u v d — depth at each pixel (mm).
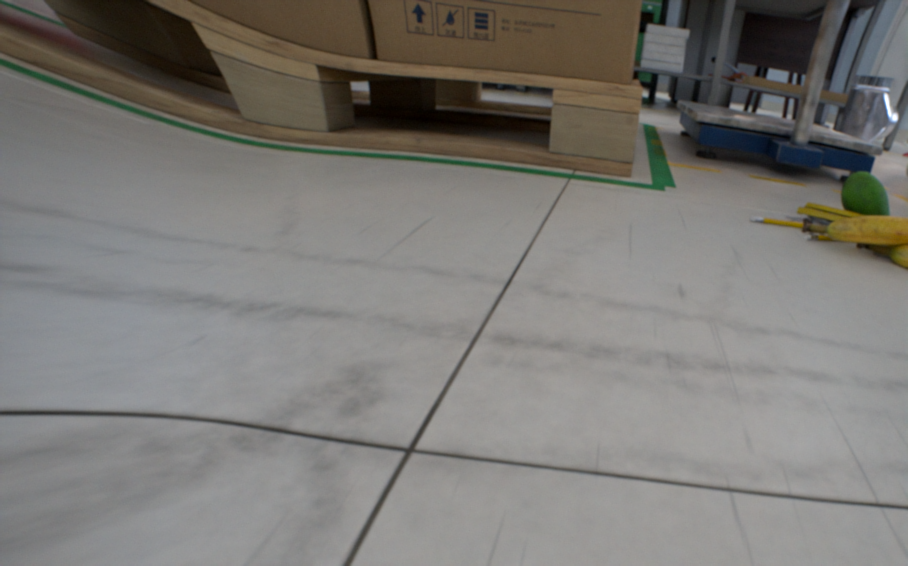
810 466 245
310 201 528
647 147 1176
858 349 367
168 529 173
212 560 164
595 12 734
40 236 360
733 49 3183
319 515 185
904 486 239
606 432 249
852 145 1083
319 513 186
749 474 235
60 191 436
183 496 185
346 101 842
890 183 1304
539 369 292
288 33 770
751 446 253
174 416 222
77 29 1177
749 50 3261
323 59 746
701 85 3321
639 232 558
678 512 209
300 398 242
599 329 344
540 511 201
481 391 266
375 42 793
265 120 798
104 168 511
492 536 188
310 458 209
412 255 419
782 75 5768
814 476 239
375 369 271
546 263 441
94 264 337
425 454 221
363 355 282
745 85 2531
